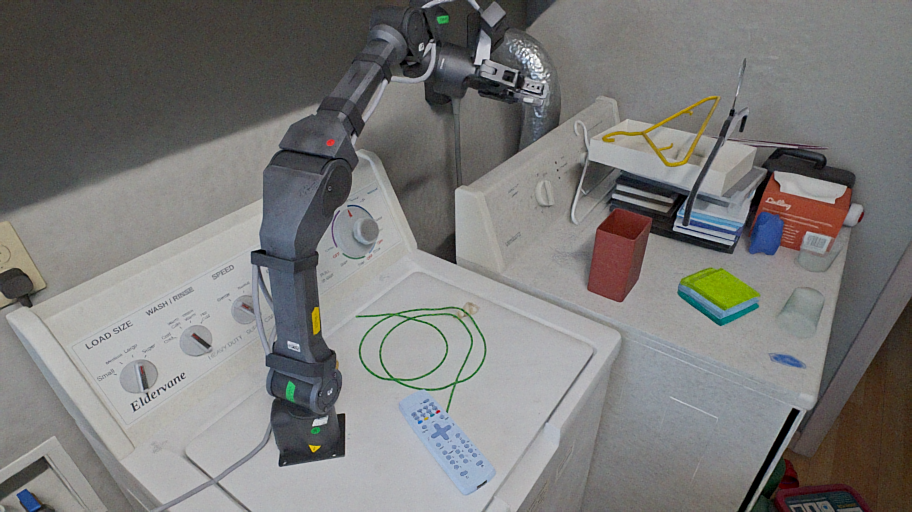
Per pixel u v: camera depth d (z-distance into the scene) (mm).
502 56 1453
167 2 802
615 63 1571
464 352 954
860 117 1295
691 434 1046
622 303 1062
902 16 1166
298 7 989
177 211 925
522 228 1213
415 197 1490
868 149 1316
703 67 1441
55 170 754
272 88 1000
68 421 888
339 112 645
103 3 736
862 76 1255
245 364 923
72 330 743
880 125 1280
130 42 779
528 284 1112
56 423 873
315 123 641
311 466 766
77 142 765
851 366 1585
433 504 719
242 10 902
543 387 887
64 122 744
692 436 1047
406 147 1384
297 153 633
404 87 1302
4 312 760
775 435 937
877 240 1400
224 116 939
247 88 957
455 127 1409
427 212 1564
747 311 1030
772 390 898
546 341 978
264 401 863
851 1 1202
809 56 1295
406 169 1415
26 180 730
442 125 1483
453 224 1709
